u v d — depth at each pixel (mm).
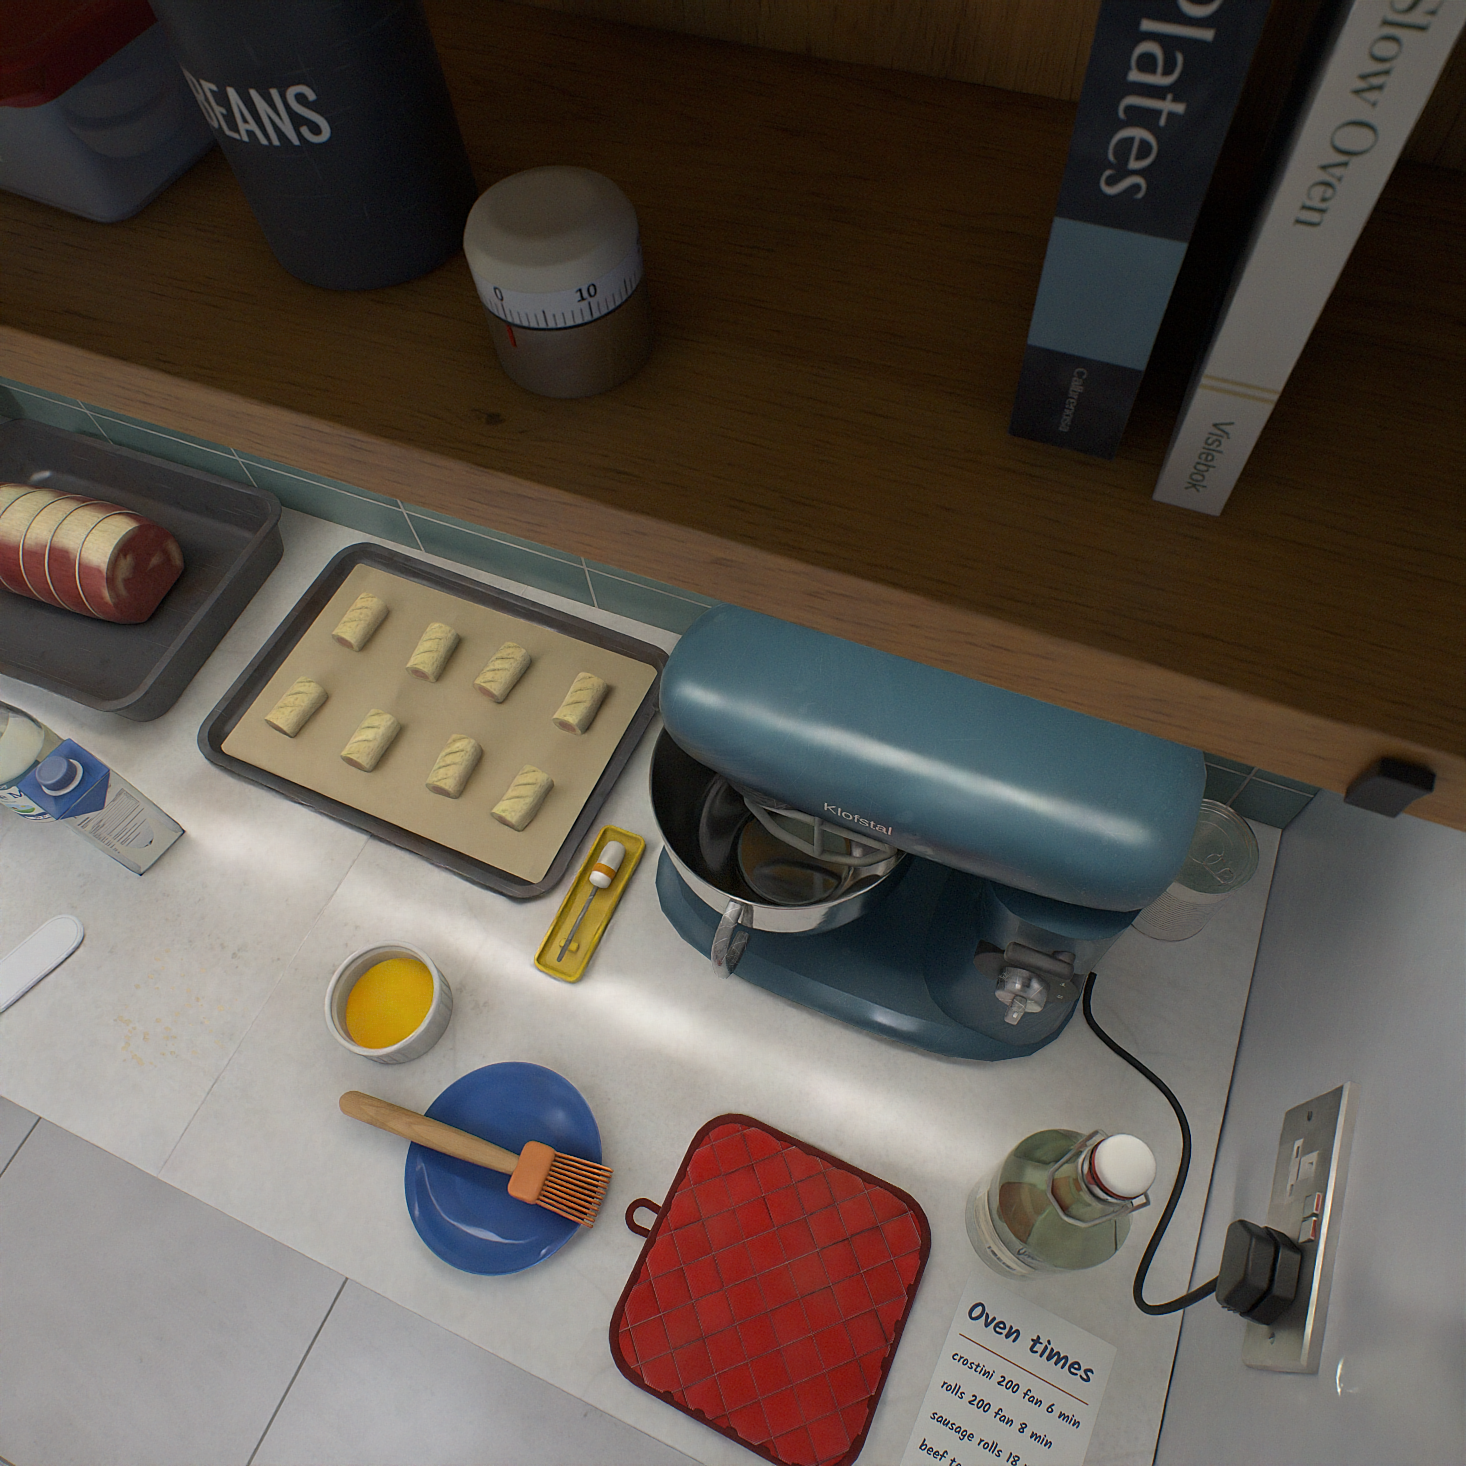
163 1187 1687
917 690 605
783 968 835
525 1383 1528
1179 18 259
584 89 513
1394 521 361
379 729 972
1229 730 349
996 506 374
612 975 876
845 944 842
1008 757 581
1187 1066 814
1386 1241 498
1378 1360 469
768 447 394
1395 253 424
